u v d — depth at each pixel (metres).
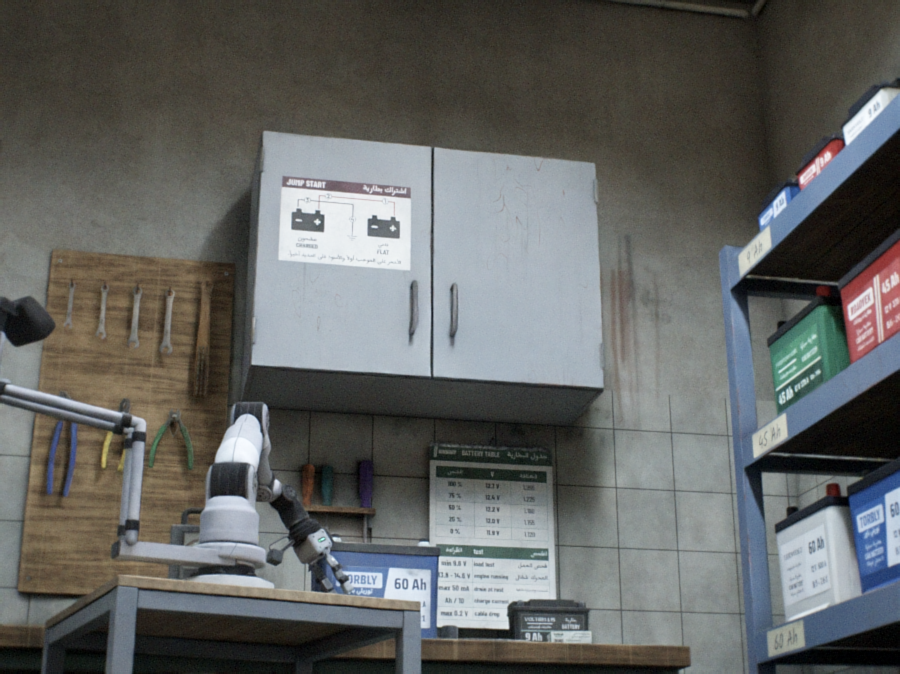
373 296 3.119
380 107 3.624
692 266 3.651
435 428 3.358
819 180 2.483
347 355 3.060
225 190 3.458
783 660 2.613
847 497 2.445
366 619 2.067
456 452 3.329
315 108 3.585
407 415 3.344
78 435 3.165
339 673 2.545
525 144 3.674
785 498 3.481
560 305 3.205
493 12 3.794
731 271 2.852
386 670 2.564
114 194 3.395
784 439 2.550
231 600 1.981
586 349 3.180
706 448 3.484
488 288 3.183
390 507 3.270
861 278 2.417
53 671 2.259
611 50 3.830
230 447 2.315
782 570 2.609
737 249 2.889
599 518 3.365
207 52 3.577
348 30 3.683
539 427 3.413
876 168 2.419
